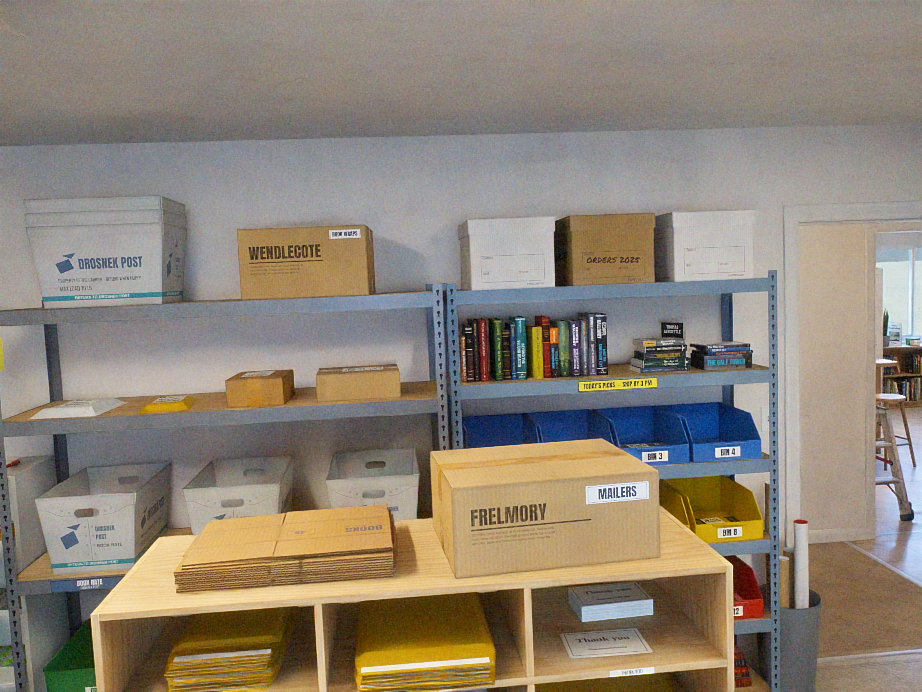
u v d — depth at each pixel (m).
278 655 1.315
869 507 5.144
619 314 3.340
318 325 3.225
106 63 2.006
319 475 3.274
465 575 1.264
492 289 2.857
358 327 3.241
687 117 3.044
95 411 2.759
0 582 3.165
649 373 2.999
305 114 2.706
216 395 3.101
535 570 1.286
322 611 1.226
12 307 3.107
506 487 1.264
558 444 1.535
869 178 3.396
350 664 1.325
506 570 1.275
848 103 2.902
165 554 1.438
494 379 3.010
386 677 1.228
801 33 1.995
